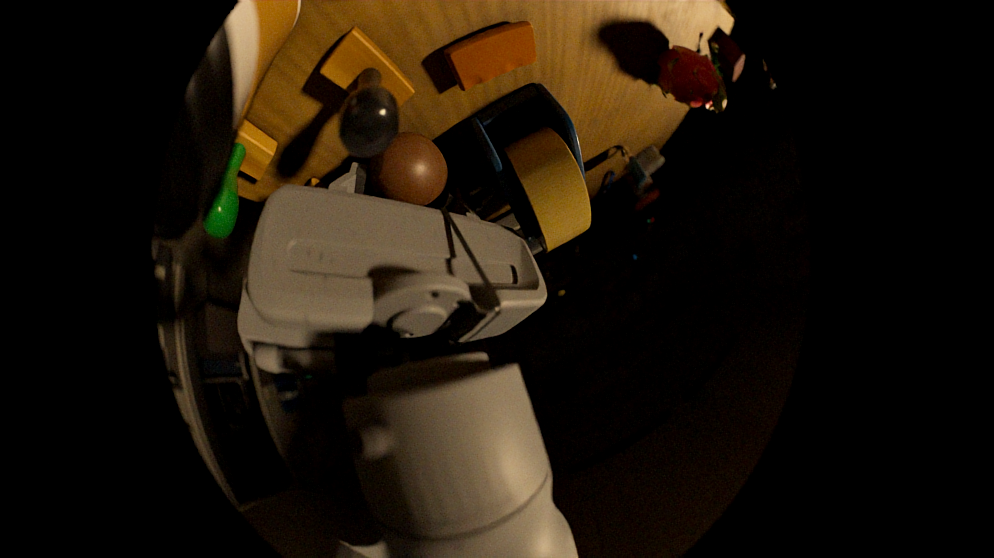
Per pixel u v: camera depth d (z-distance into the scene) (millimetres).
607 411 1612
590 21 81
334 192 90
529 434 54
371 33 61
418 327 104
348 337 74
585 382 2144
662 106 197
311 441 1038
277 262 53
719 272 1481
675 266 1937
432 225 120
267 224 55
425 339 2389
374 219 98
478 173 247
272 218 58
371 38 64
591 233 2009
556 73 136
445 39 87
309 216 73
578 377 2183
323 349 63
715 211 1366
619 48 104
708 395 624
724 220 1205
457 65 98
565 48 110
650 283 2052
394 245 97
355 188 127
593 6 66
